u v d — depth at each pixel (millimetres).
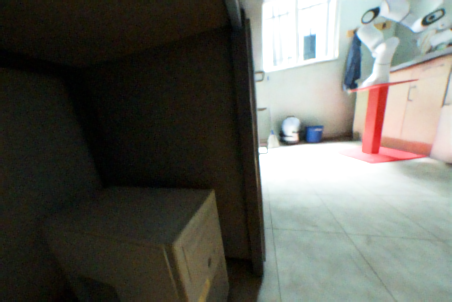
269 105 2445
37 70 390
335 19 2181
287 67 2413
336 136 2540
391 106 1554
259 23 363
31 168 411
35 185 417
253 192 416
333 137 2556
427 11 1645
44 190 433
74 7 254
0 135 366
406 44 1894
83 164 532
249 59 361
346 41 2175
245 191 421
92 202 394
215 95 404
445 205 720
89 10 264
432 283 431
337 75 2312
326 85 2381
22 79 405
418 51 1703
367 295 422
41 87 440
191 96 421
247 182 412
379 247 555
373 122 1433
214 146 448
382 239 585
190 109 433
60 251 344
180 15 304
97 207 363
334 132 2541
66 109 494
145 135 496
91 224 297
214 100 409
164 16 301
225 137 431
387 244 563
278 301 433
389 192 874
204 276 307
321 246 588
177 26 336
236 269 540
